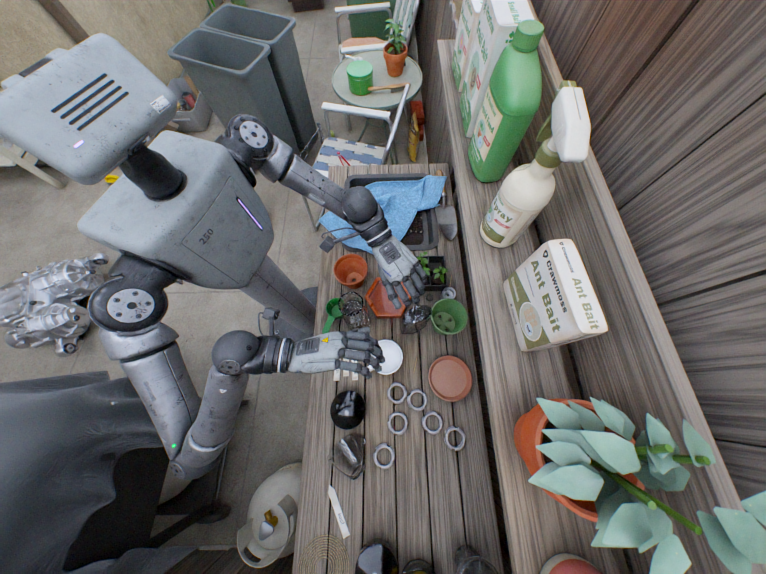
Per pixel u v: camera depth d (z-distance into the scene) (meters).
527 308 0.390
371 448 0.753
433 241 1.001
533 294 0.371
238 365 0.428
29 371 1.673
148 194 0.496
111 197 0.510
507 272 0.474
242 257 0.686
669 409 0.276
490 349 0.424
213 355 0.427
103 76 0.347
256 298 0.978
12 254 1.993
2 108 0.299
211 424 0.489
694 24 0.304
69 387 1.072
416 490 0.715
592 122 0.451
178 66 2.582
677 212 0.324
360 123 2.483
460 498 0.707
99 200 0.508
